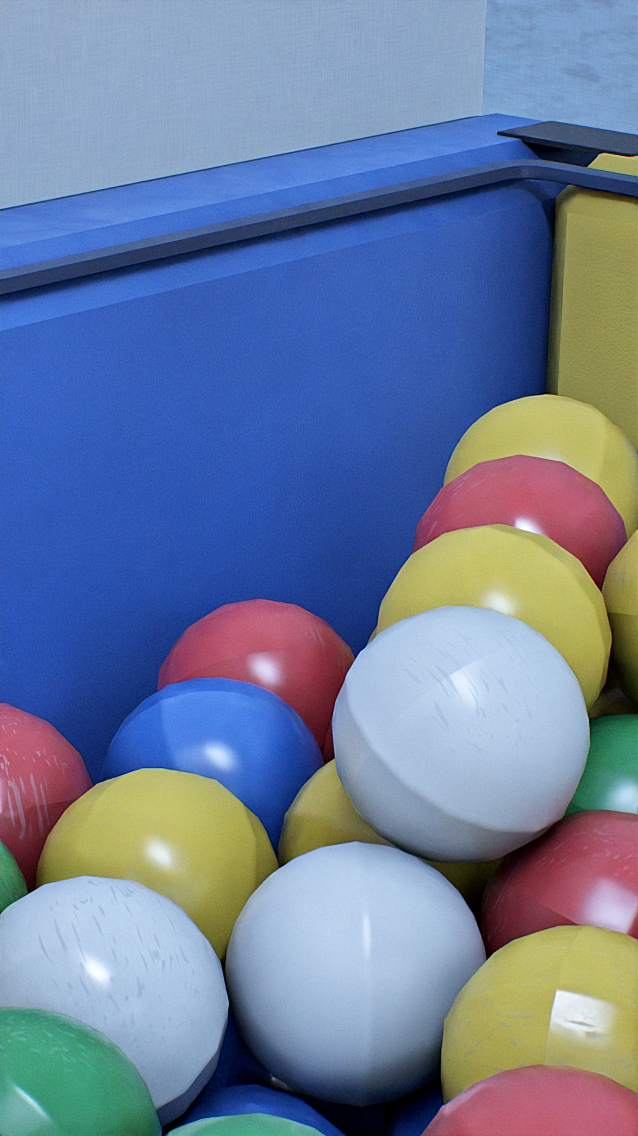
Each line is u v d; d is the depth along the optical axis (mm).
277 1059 774
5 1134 664
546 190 1202
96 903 752
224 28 1165
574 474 941
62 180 1113
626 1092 671
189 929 762
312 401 1107
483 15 1299
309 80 1215
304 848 846
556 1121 653
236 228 1055
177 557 1066
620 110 1264
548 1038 715
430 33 1272
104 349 1008
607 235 1163
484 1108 662
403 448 1161
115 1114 678
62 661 1030
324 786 852
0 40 1070
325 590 1142
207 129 1172
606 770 864
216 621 970
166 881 807
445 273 1155
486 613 798
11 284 971
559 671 791
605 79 1265
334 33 1220
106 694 1053
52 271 985
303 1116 772
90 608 1035
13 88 1081
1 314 970
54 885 766
